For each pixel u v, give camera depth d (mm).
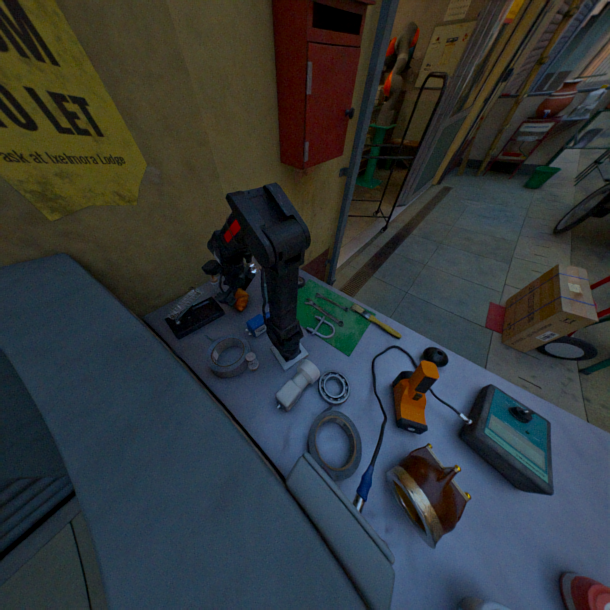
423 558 381
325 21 714
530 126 3674
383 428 399
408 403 480
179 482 239
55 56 396
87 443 262
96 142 451
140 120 480
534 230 2779
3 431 599
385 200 3379
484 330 1671
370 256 2295
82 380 306
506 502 435
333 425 484
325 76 654
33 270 444
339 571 210
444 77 1777
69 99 415
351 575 254
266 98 662
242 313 691
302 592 202
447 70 3649
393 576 257
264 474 243
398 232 2689
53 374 312
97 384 303
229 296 615
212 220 700
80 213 477
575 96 3646
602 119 6883
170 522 222
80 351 334
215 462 249
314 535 220
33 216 442
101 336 352
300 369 516
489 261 2310
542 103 3608
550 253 2434
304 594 202
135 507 229
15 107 390
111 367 318
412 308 1788
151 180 533
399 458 455
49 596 856
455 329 1660
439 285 2011
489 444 437
